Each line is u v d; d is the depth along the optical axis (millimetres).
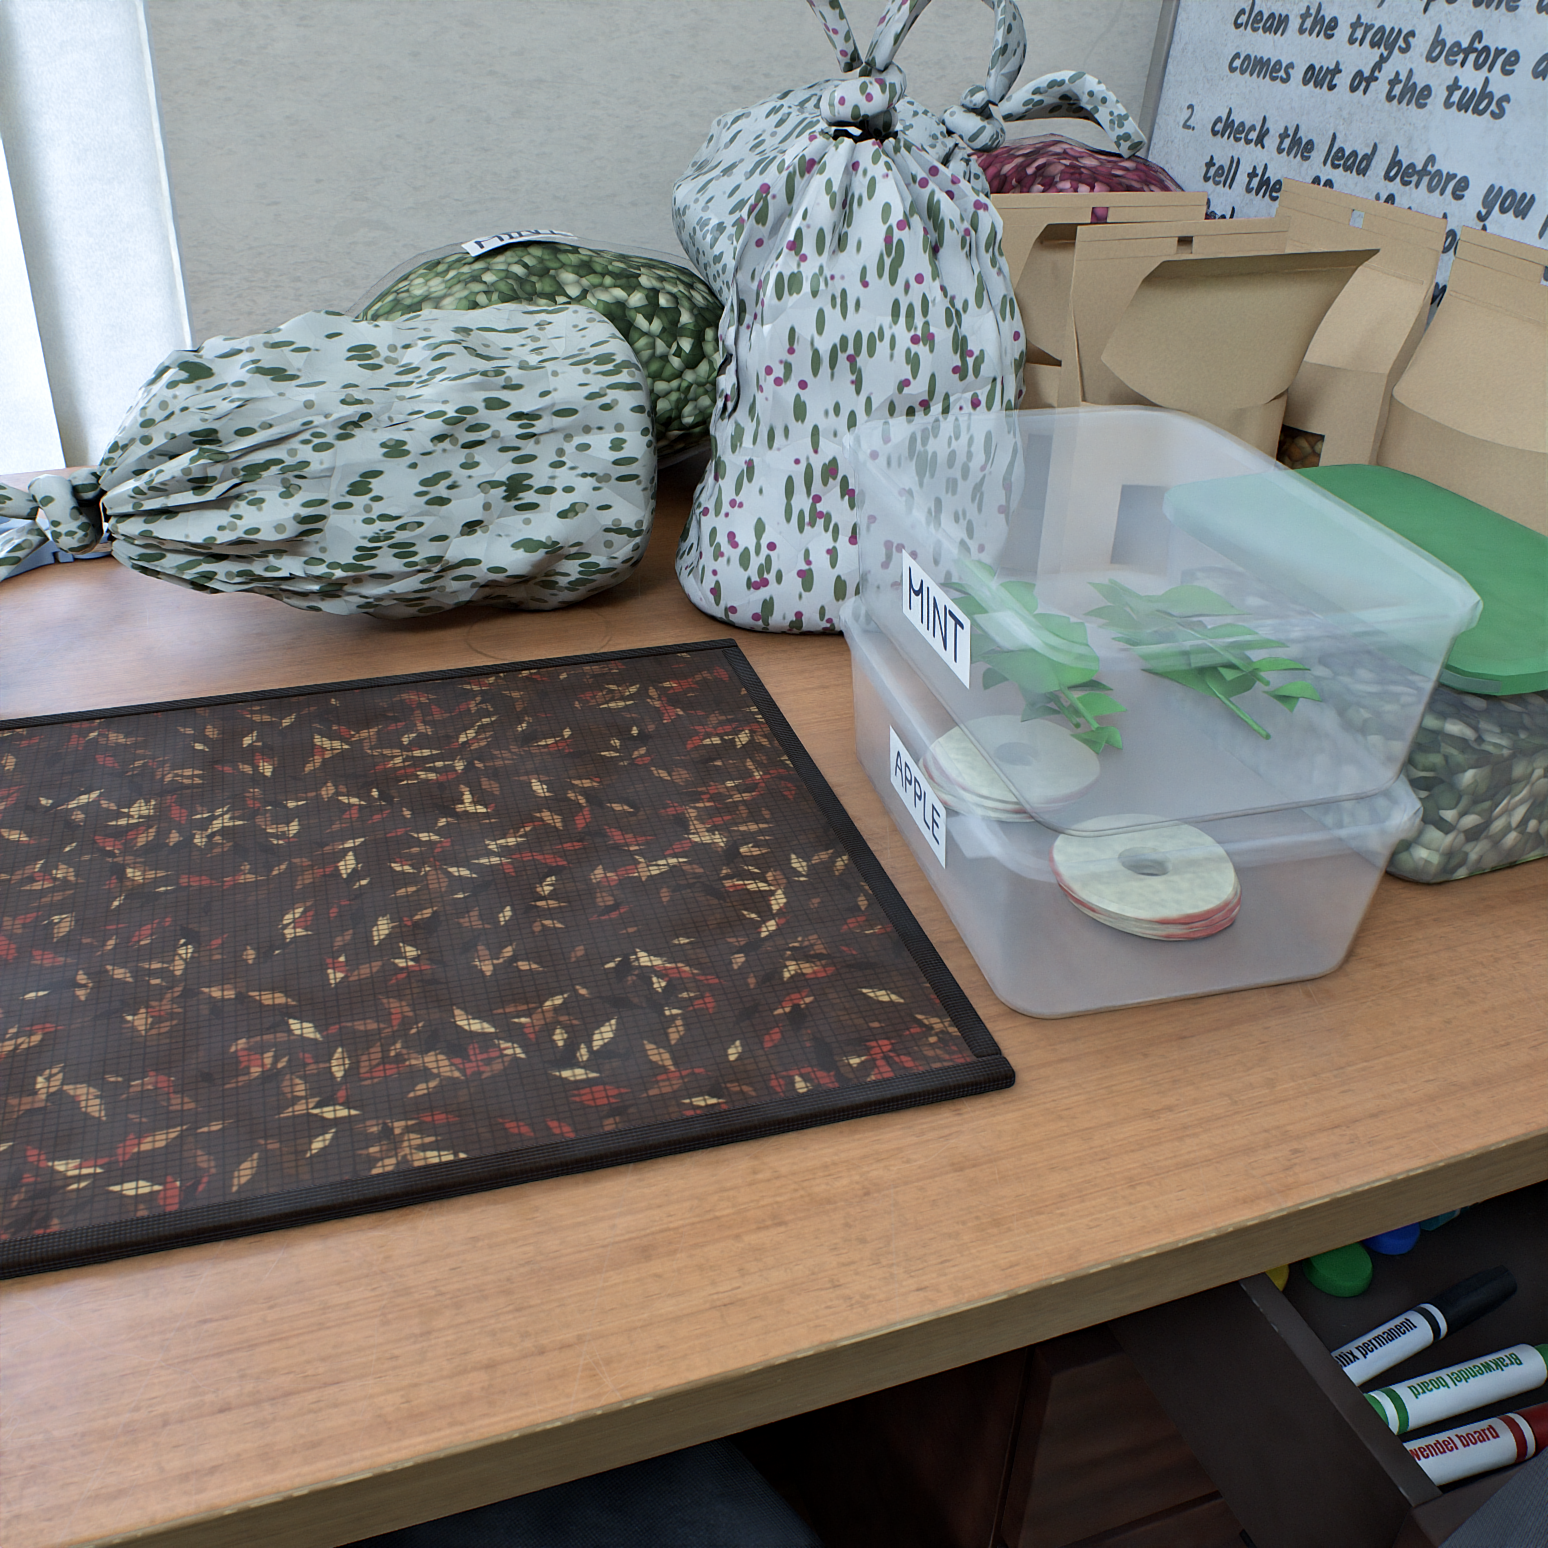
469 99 906
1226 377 684
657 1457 565
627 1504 549
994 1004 494
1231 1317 544
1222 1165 433
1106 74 1035
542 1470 362
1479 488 677
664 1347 375
